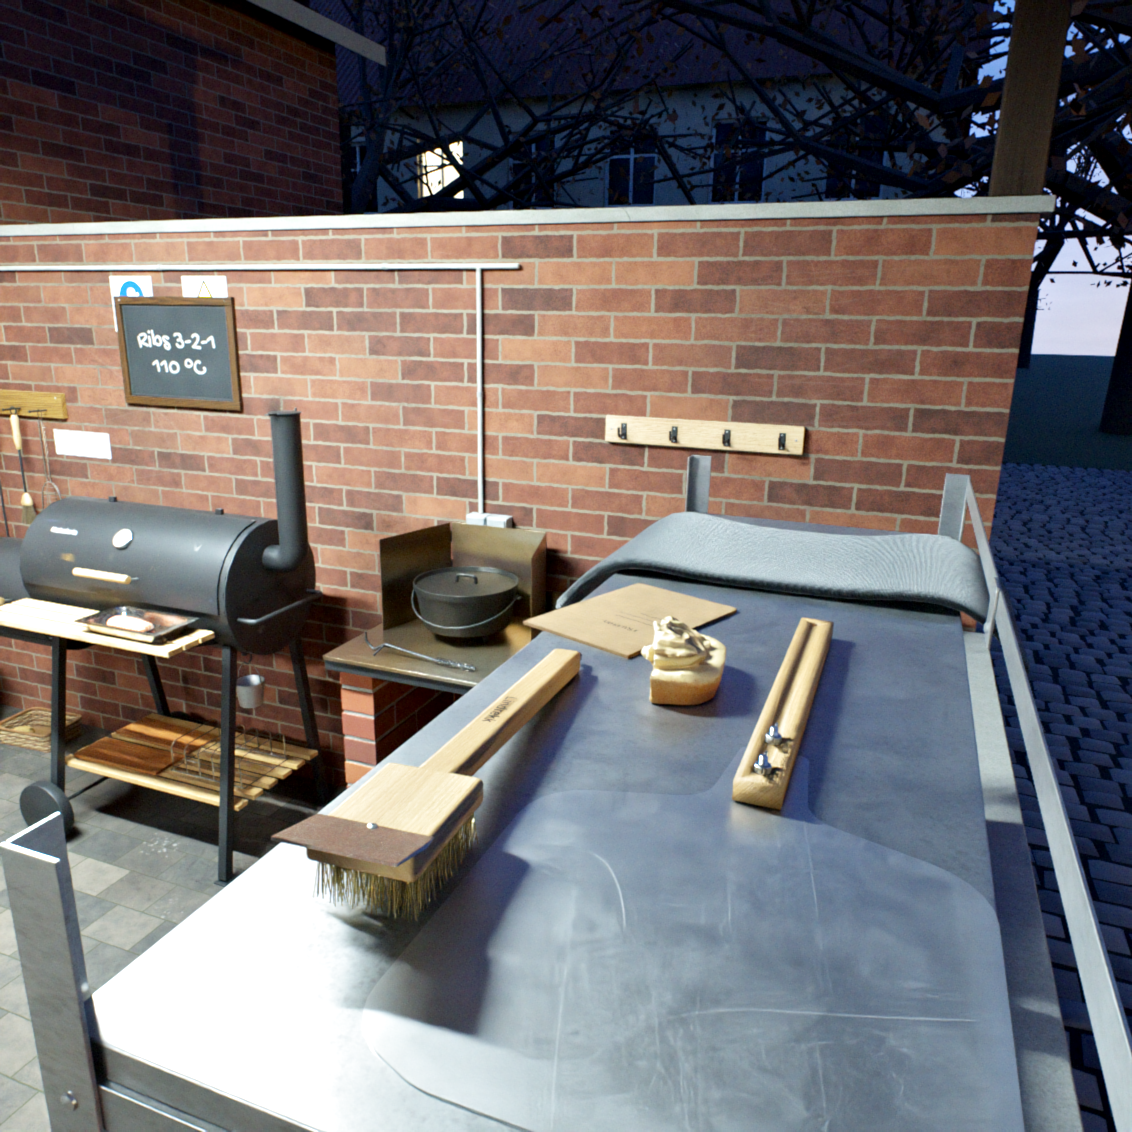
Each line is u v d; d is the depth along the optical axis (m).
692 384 2.620
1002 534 8.020
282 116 5.756
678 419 2.651
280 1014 0.430
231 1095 0.386
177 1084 0.397
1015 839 1.495
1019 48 2.126
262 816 3.323
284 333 3.105
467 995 0.442
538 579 2.711
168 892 2.879
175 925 2.725
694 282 2.544
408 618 2.888
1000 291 2.268
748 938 0.487
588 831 0.585
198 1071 0.397
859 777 0.664
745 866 0.551
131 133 4.708
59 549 2.925
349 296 2.972
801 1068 0.402
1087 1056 2.316
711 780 0.656
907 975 0.461
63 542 2.928
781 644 0.935
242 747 3.296
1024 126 2.161
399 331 2.936
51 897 0.386
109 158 4.602
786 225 2.416
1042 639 5.353
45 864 0.382
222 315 3.171
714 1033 0.421
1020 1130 0.373
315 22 5.608
